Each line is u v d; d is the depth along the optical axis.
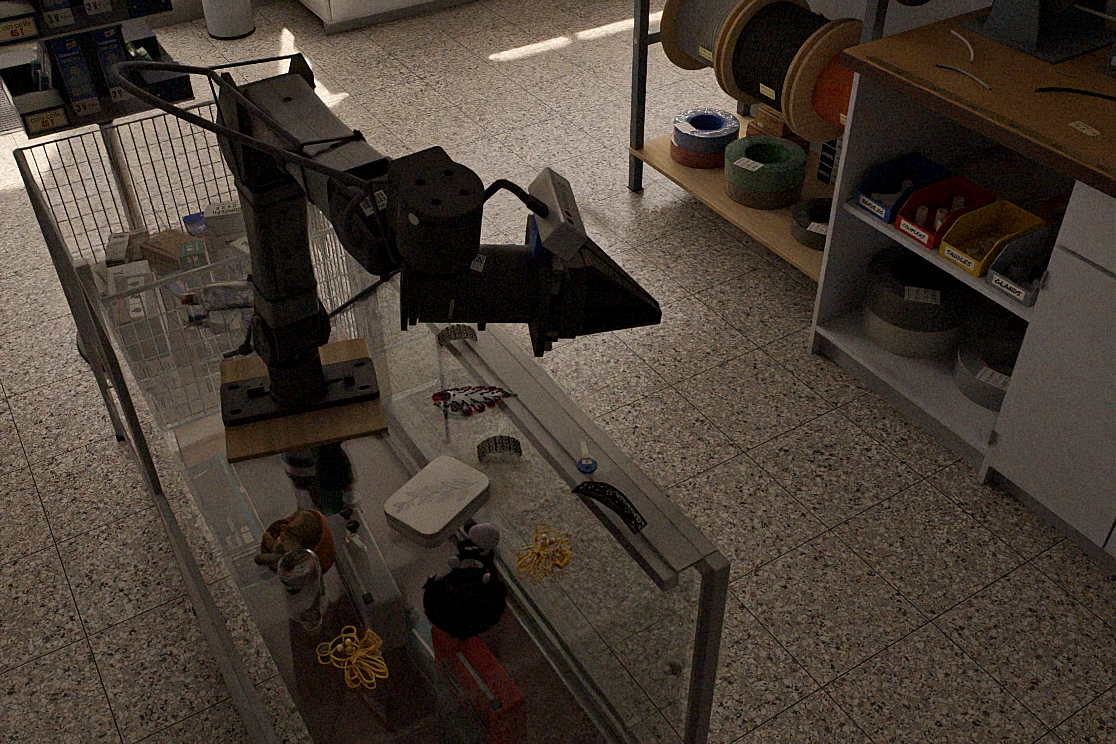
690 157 3.399
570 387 2.823
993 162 2.742
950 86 2.223
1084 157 1.976
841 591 2.287
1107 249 2.001
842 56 2.379
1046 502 2.345
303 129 0.929
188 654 2.186
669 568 1.139
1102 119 2.097
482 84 4.289
